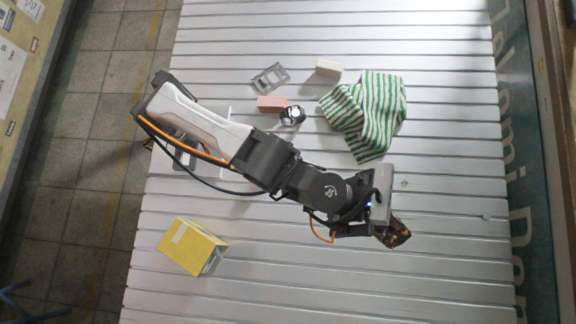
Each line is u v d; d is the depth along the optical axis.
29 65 1.959
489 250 0.834
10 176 1.880
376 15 1.070
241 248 0.923
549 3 0.836
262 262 0.916
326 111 0.973
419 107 0.964
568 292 0.723
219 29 1.143
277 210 0.939
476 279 0.830
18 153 1.921
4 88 1.817
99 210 1.853
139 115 0.541
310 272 0.880
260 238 0.924
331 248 0.901
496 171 0.884
